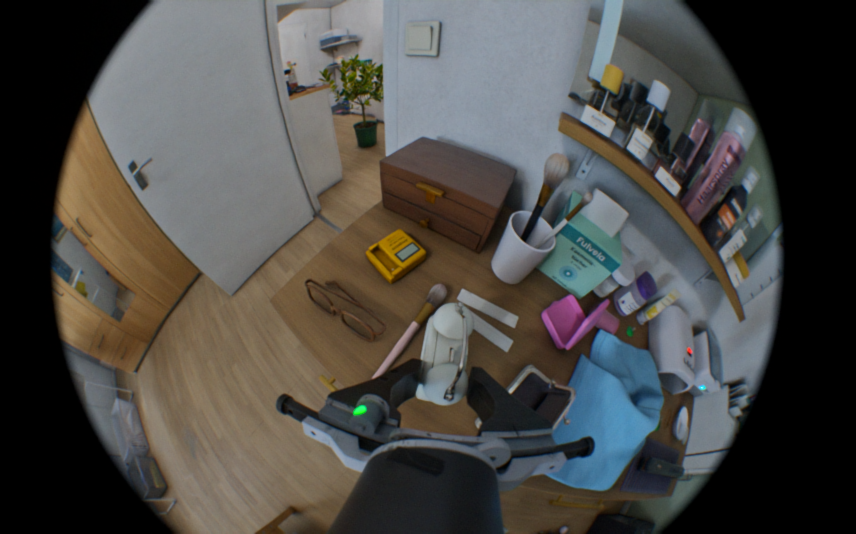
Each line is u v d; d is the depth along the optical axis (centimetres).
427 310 26.5
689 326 14.7
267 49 46.3
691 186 9.0
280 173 98.8
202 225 66.2
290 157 102.4
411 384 13.2
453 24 20.6
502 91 27.0
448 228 33.8
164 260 67.5
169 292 75.4
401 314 27.7
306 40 190.7
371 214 38.9
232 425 53.5
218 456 36.4
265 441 54.6
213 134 50.6
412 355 24.5
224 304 95.9
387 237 33.0
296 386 77.1
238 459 41.4
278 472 45.3
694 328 16.2
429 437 5.9
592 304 28.8
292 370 81.6
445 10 18.6
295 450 56.3
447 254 34.1
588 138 16.2
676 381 13.3
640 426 9.5
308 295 26.8
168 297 74.8
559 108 22.9
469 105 32.8
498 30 18.1
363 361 23.6
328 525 30.4
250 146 72.7
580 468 11.7
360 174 178.9
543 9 10.9
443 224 33.9
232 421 55.0
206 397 57.0
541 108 25.0
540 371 22.8
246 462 42.3
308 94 97.9
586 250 23.9
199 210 61.6
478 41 21.6
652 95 7.3
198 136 43.9
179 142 36.2
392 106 42.4
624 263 24.2
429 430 18.7
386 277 29.9
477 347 25.3
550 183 21.9
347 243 34.5
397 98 39.9
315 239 131.6
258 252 109.8
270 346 86.9
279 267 116.8
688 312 17.9
